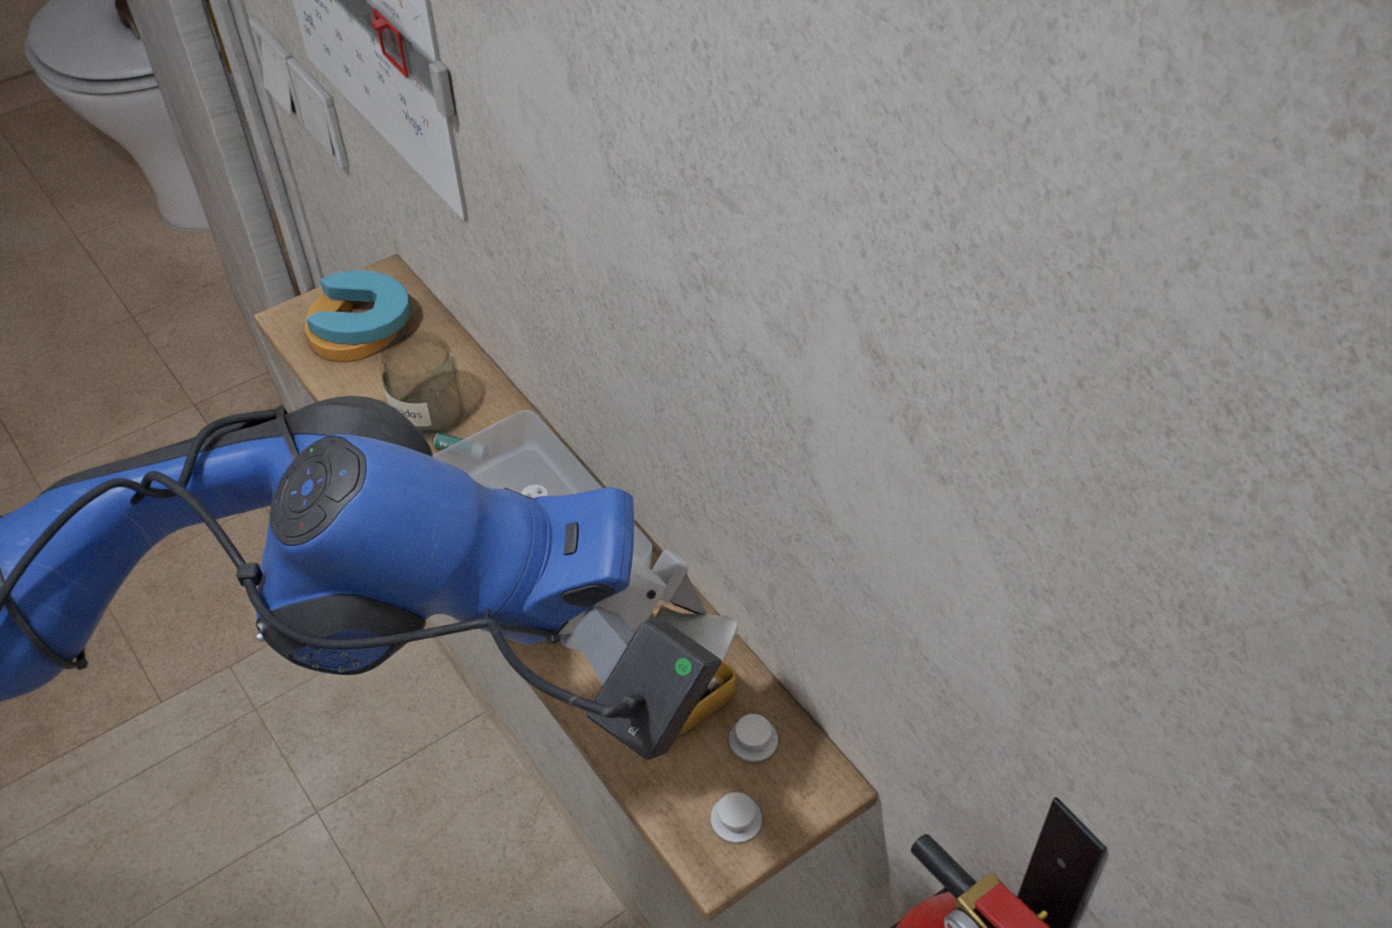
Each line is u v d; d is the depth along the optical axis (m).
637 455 1.166
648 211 0.938
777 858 1.034
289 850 2.123
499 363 1.362
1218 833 0.726
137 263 2.977
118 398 2.727
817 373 0.848
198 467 0.941
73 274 2.957
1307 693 0.621
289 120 1.586
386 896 2.073
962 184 0.653
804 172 0.758
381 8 1.167
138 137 2.801
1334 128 0.480
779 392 0.901
